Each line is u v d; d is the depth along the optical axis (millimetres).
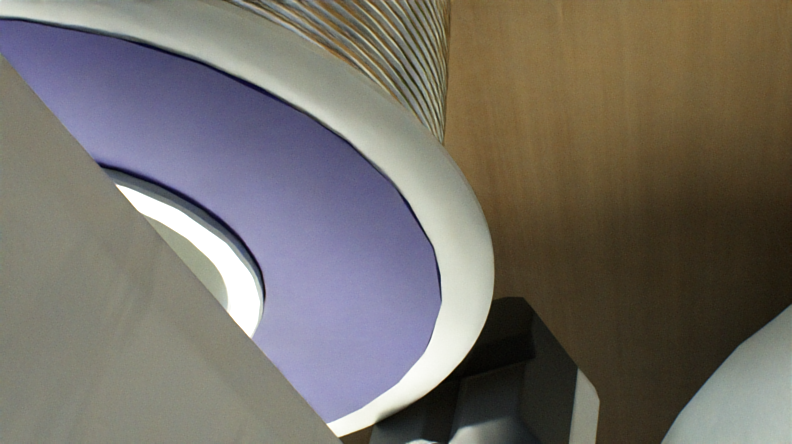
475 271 128
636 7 197
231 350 92
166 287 88
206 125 113
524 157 225
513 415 142
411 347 138
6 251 77
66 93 111
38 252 79
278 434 92
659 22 199
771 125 215
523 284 254
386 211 120
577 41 203
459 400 150
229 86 109
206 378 88
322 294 131
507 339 151
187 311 89
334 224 122
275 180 118
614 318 261
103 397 80
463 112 217
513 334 151
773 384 213
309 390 146
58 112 113
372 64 121
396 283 129
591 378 278
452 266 127
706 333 263
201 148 115
